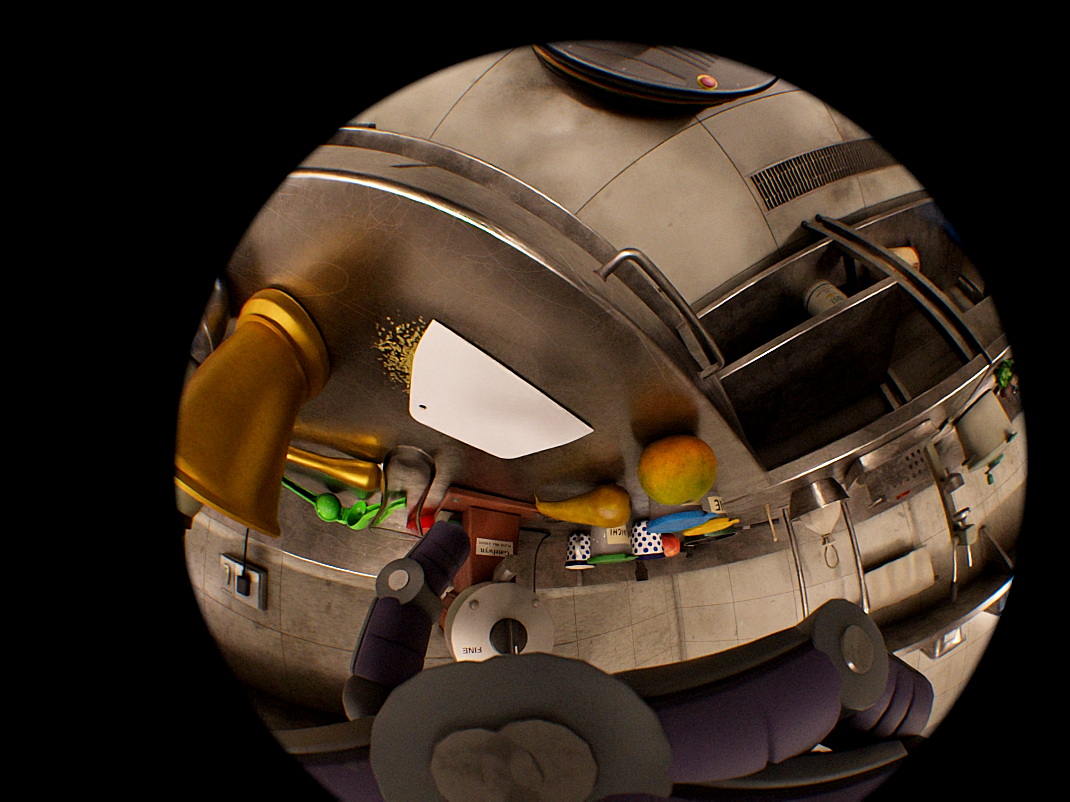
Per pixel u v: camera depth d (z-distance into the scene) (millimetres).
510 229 70
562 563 768
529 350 131
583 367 148
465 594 249
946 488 198
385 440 185
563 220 367
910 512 434
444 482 284
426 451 214
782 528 866
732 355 881
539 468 272
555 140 262
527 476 288
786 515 667
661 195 451
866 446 299
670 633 1035
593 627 768
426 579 60
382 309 81
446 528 79
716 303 678
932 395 164
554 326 118
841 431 754
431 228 55
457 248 68
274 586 156
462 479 281
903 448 253
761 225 482
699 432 229
